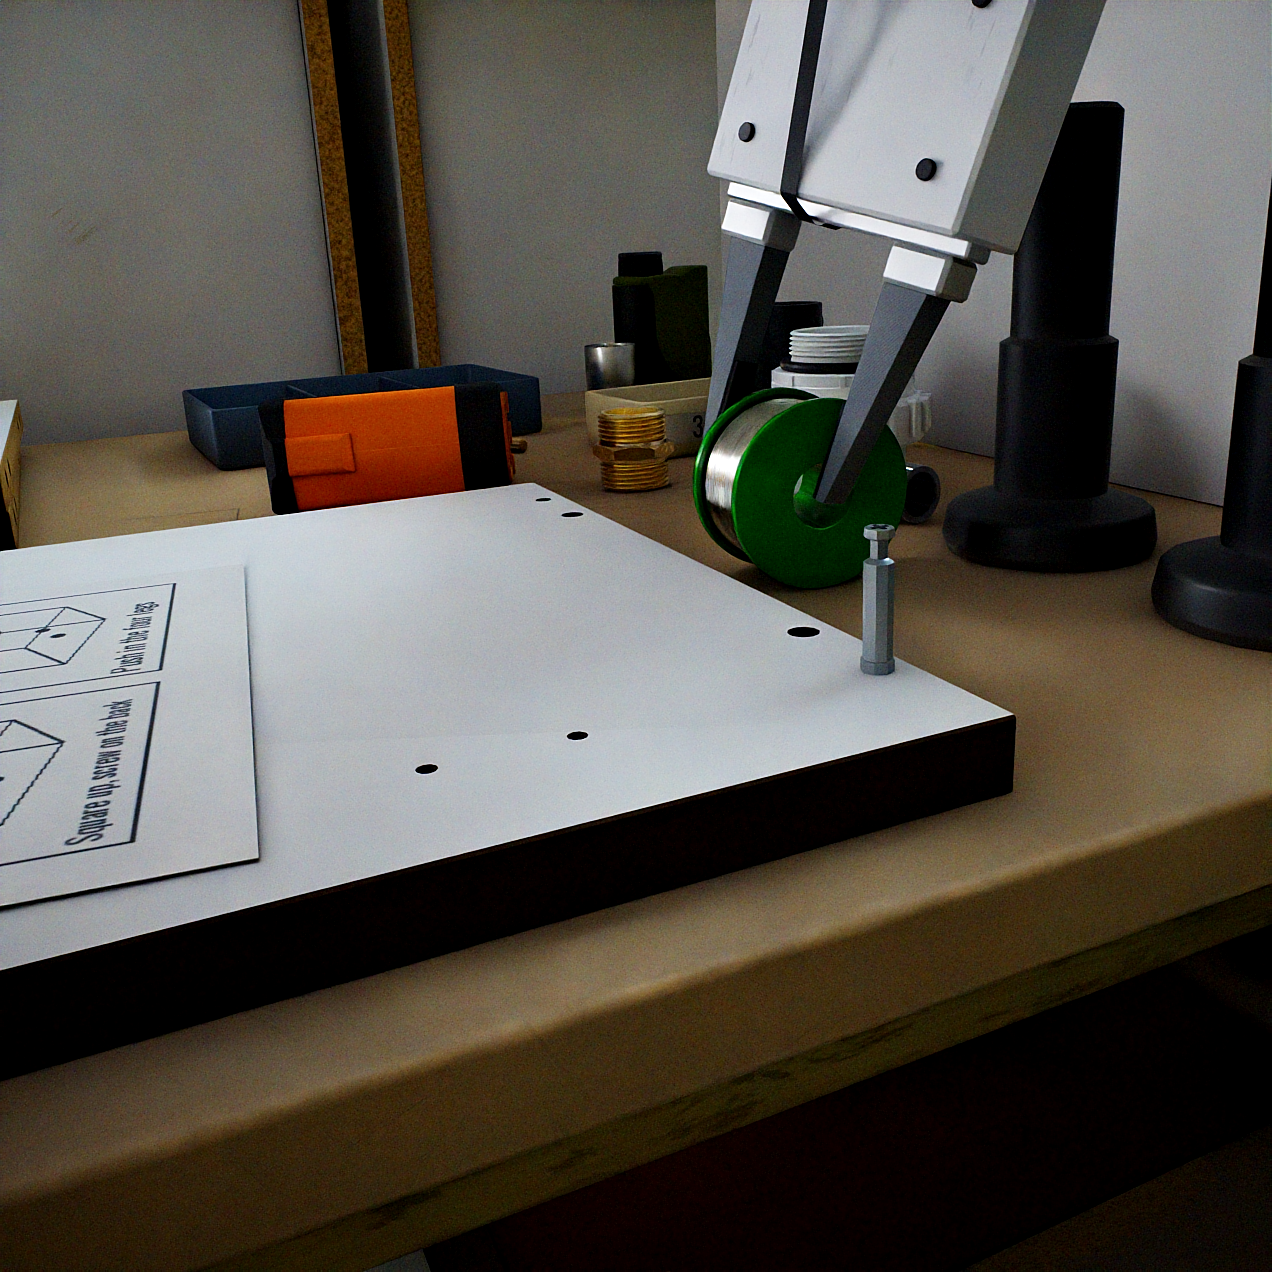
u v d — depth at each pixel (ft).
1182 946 1.235
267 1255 0.866
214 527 1.474
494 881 0.665
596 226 3.188
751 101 1.249
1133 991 2.384
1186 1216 1.860
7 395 2.705
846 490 1.258
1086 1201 1.880
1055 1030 2.280
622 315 2.827
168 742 0.816
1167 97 1.561
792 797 0.740
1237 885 0.821
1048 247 1.294
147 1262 0.544
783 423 1.238
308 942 0.626
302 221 2.875
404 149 2.895
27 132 2.594
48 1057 0.583
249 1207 0.559
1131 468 1.719
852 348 1.688
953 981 0.724
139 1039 0.601
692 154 3.251
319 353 2.970
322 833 0.684
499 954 0.662
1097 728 0.920
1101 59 1.649
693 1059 0.652
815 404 1.244
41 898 0.622
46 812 0.719
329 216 2.861
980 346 1.969
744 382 1.348
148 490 2.048
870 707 0.828
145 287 2.768
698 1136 1.016
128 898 0.624
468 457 1.733
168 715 0.864
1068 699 0.978
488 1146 0.608
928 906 0.700
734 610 1.055
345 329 2.944
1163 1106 2.073
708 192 3.299
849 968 0.684
